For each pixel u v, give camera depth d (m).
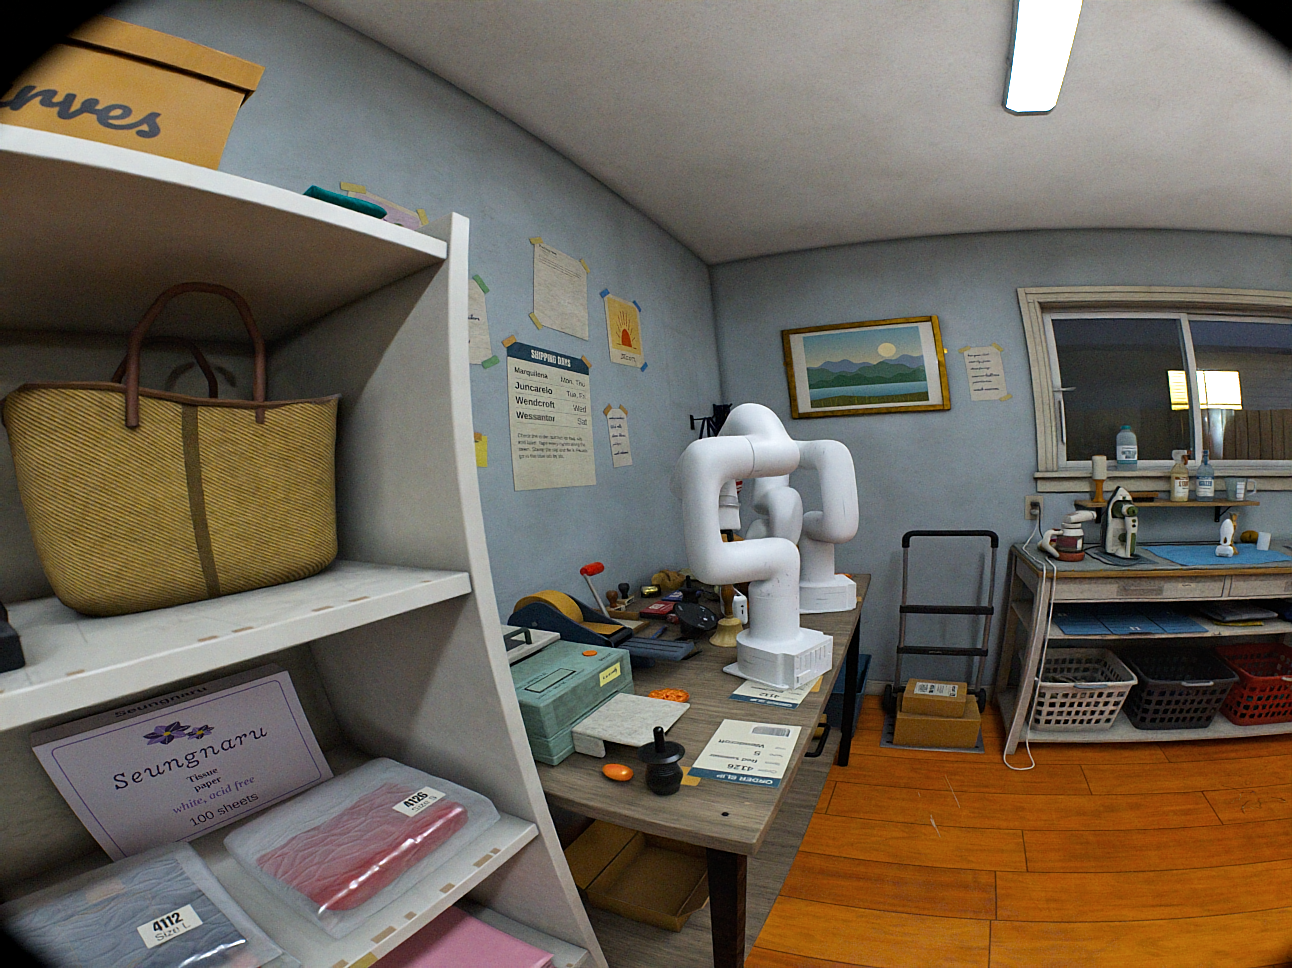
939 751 1.542
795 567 0.773
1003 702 1.694
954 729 1.533
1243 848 0.639
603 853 0.896
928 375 1.789
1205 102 0.520
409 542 0.441
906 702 1.629
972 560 1.840
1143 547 1.421
